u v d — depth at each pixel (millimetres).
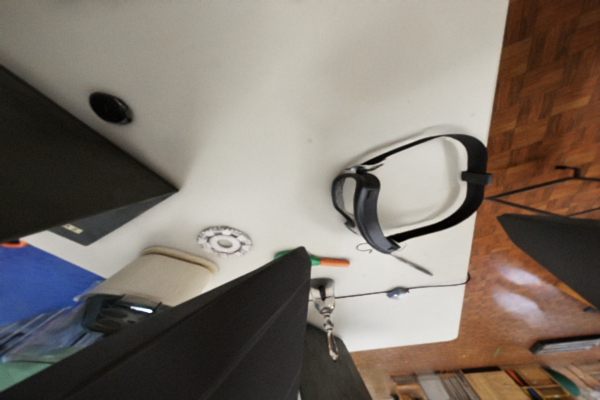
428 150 193
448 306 439
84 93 157
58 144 122
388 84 156
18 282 783
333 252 301
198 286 267
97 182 124
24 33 133
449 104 166
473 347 2935
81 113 167
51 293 847
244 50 141
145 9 127
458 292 395
